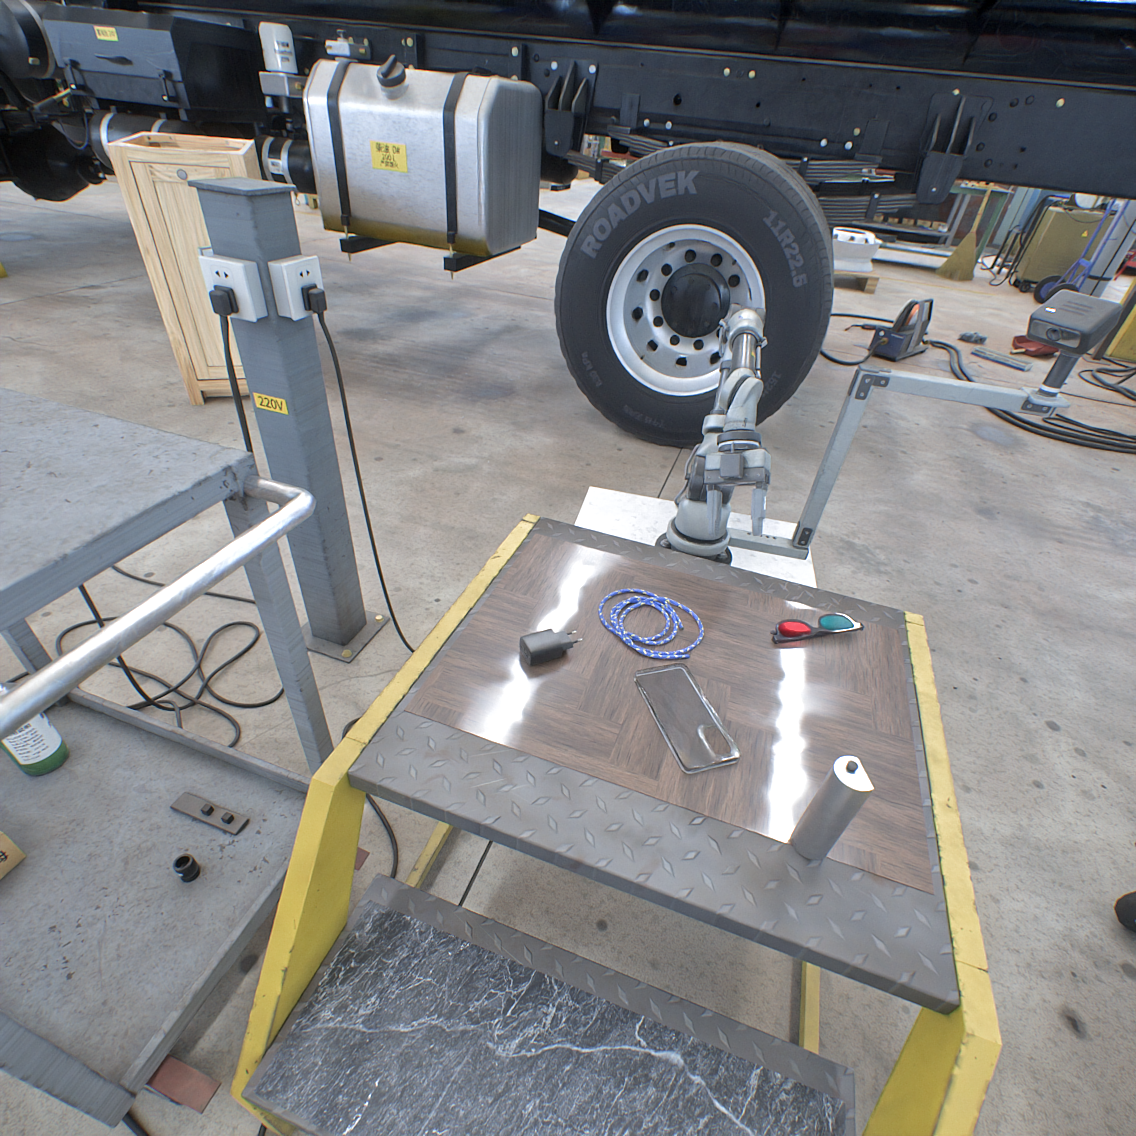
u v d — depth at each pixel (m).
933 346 4.158
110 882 0.875
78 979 0.781
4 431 0.590
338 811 0.678
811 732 0.768
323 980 0.726
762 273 2.074
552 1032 0.705
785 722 0.777
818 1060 0.707
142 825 0.944
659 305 2.495
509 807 0.652
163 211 2.092
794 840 0.640
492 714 0.747
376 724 0.721
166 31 2.485
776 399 2.291
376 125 2.315
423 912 0.797
